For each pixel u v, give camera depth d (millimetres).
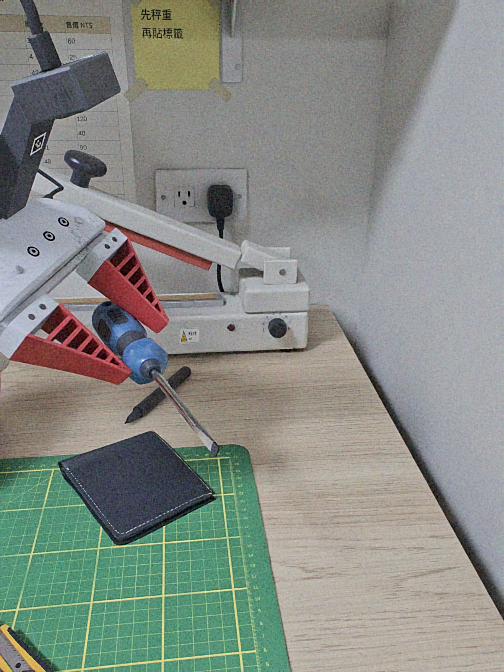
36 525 503
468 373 579
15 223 411
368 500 537
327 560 478
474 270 559
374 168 826
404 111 711
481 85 534
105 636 415
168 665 397
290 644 414
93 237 465
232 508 523
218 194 792
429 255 657
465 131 566
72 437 611
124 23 717
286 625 426
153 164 792
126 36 723
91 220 460
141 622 424
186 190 806
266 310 737
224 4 716
